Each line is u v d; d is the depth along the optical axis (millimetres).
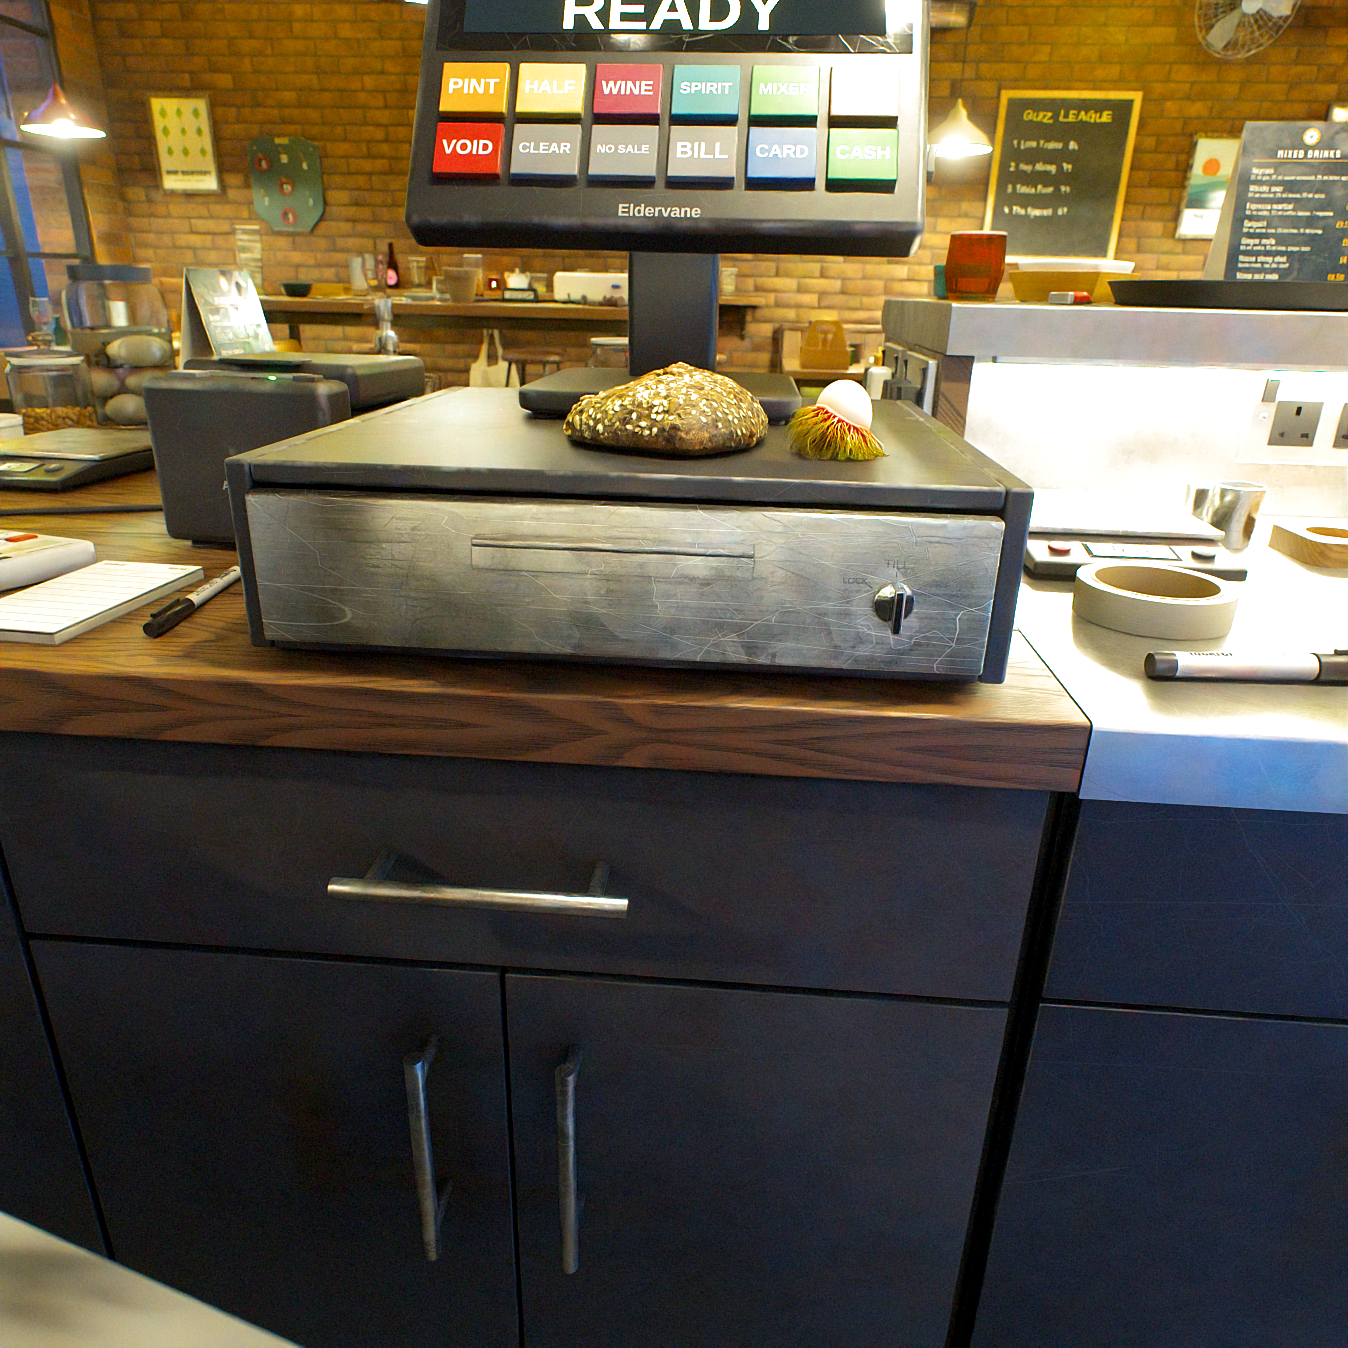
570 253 5053
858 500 473
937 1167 630
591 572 472
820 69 624
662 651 497
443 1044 625
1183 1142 606
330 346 5328
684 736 496
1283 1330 659
